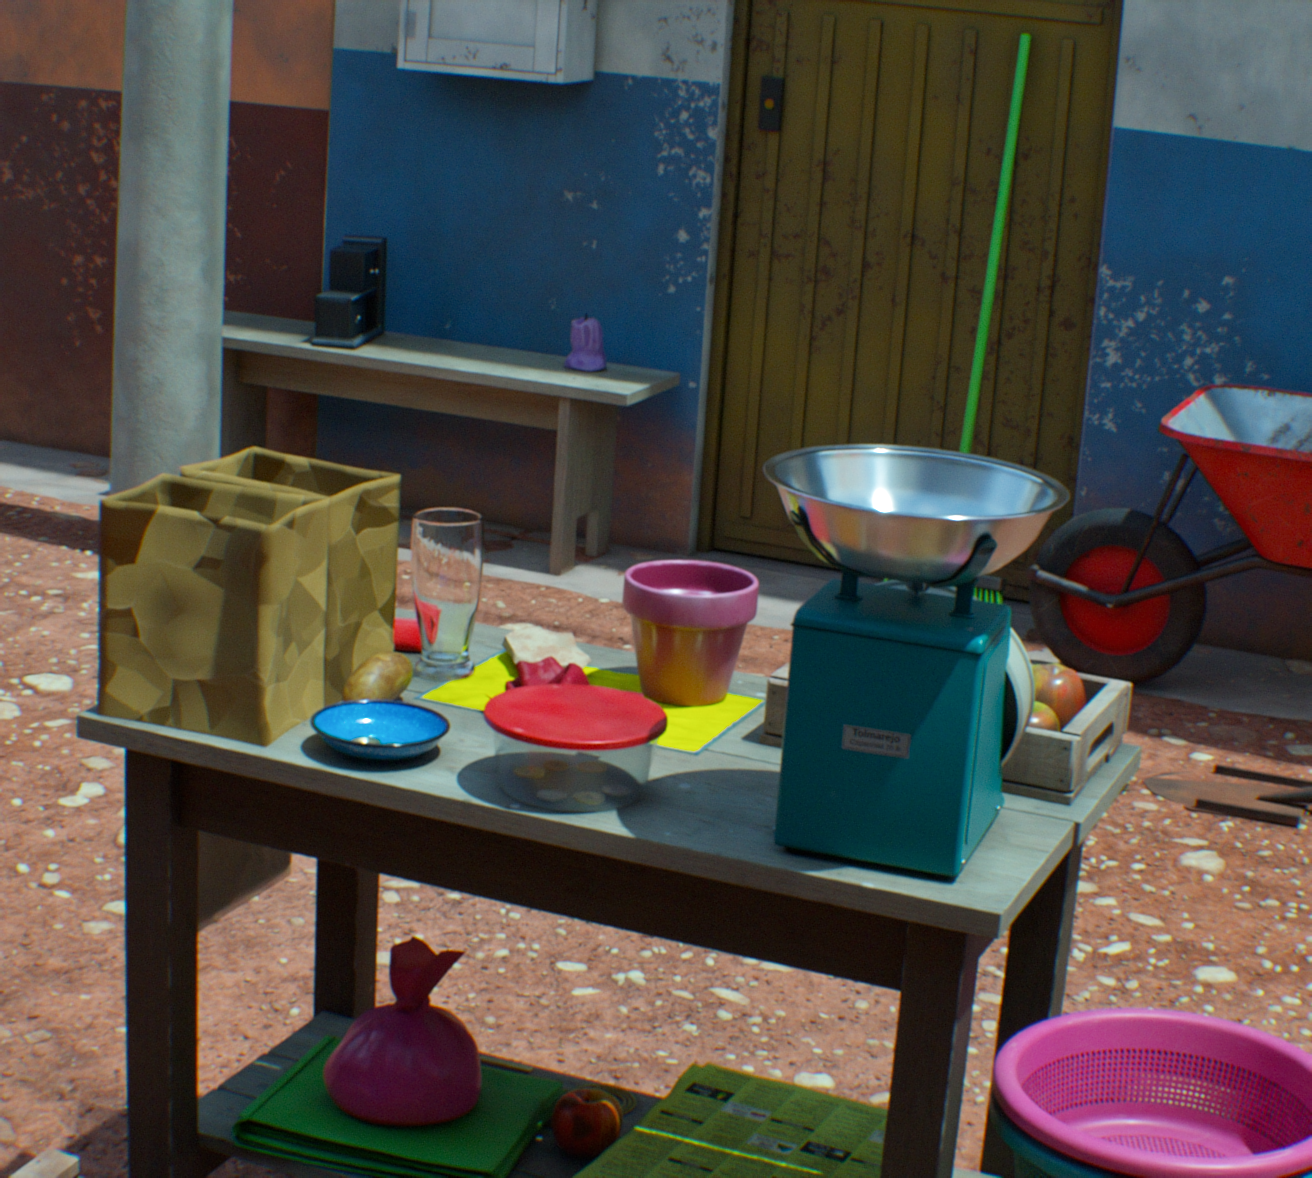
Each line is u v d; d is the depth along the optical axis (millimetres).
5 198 6645
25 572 5629
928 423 5895
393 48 6118
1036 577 5312
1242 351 5506
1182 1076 2533
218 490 2610
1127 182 5518
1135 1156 2241
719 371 6040
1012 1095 2346
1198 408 5222
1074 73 5583
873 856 2305
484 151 6088
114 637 2548
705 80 5840
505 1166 2689
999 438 5838
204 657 2525
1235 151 5414
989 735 2324
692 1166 2667
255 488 2595
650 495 6123
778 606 5758
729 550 6157
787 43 5819
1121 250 5559
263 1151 2713
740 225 5962
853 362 5924
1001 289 5750
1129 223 5538
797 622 2280
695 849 2336
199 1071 3411
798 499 2223
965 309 5801
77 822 4247
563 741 2366
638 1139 2717
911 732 2268
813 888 2298
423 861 2508
